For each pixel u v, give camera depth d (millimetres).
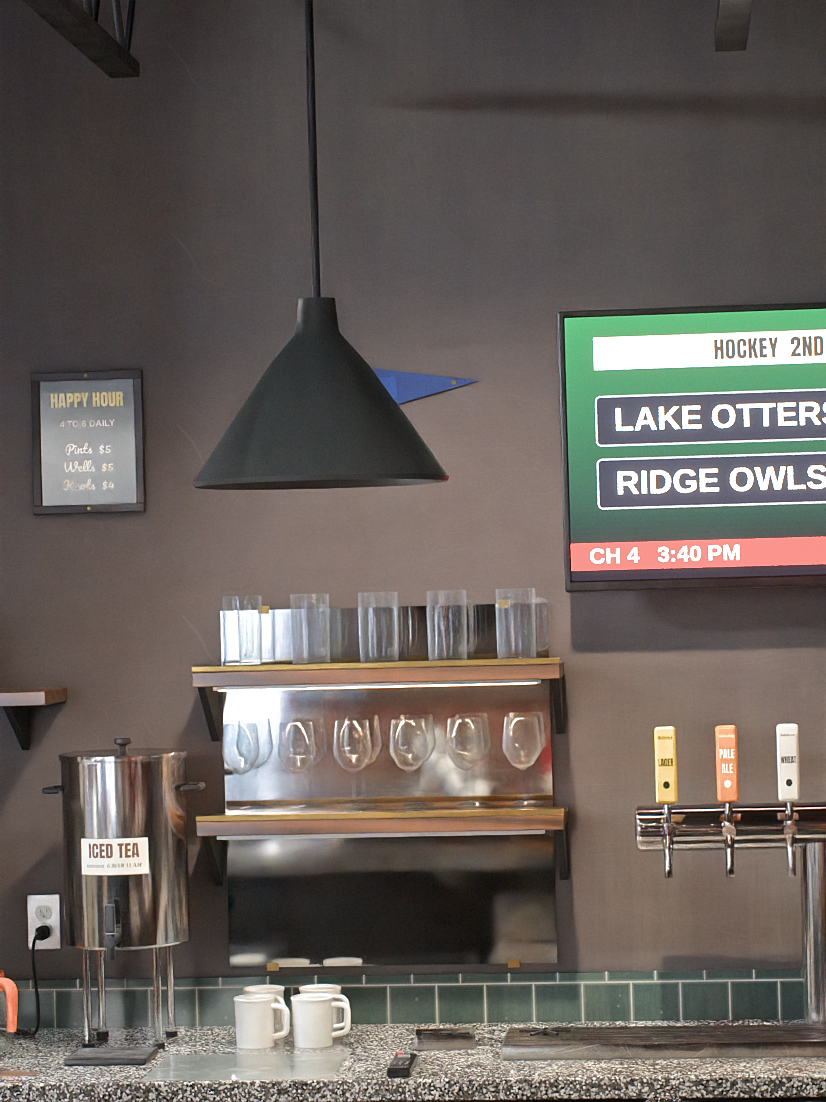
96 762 5480
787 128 5708
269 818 5593
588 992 5718
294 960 5781
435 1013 5747
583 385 5641
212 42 5821
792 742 5387
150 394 5826
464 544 5762
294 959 5781
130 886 5476
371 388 3252
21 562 5849
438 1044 5414
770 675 5701
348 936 5771
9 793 5846
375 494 5780
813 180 5703
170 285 5825
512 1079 5089
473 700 5751
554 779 5740
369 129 5789
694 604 5717
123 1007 5807
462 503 5763
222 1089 5138
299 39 5804
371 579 5779
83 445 5830
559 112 5752
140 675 5823
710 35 5725
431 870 5756
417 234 5777
